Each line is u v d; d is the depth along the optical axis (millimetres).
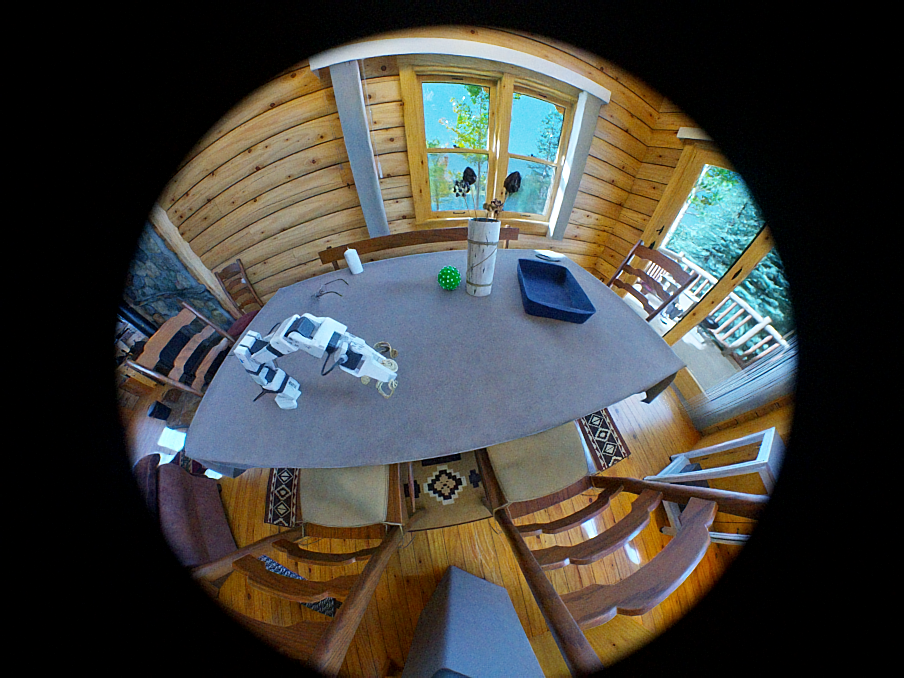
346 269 857
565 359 439
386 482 461
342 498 410
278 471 793
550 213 1309
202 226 523
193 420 277
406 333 506
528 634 315
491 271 547
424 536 675
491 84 440
